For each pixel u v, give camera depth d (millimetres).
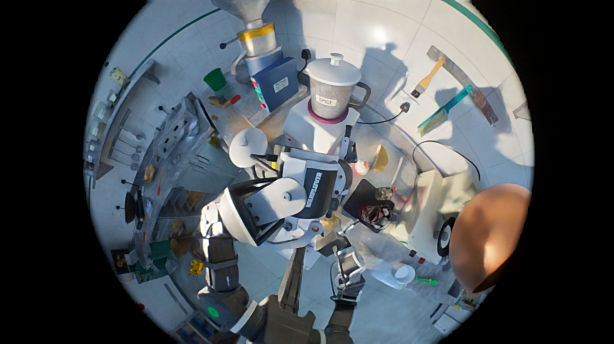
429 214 294
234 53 751
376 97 446
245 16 191
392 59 261
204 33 385
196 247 941
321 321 652
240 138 329
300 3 228
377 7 133
